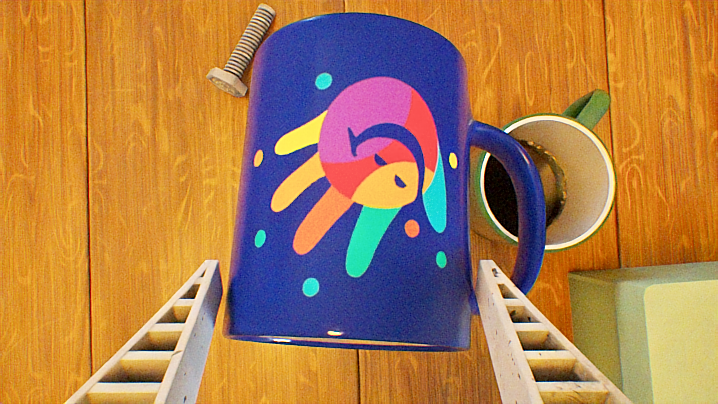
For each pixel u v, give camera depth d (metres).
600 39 0.421
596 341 0.368
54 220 0.415
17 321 0.411
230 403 0.409
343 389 0.409
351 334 0.144
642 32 0.421
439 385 0.409
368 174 0.157
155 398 0.124
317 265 0.150
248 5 0.422
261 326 0.151
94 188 0.416
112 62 0.420
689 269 0.376
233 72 0.401
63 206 0.415
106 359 0.410
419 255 0.155
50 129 0.418
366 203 0.154
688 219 0.415
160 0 0.423
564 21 0.422
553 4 0.422
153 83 0.420
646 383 0.302
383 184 0.157
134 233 0.414
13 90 0.419
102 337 0.411
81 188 0.416
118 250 0.414
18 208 0.415
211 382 0.409
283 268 0.153
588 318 0.379
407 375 0.410
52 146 0.417
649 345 0.297
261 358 0.410
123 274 0.413
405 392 0.409
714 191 0.416
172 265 0.413
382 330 0.145
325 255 0.150
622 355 0.328
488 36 0.421
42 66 0.420
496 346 0.150
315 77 0.168
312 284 0.149
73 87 0.420
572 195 0.375
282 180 0.162
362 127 0.161
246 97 0.419
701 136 0.418
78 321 0.411
